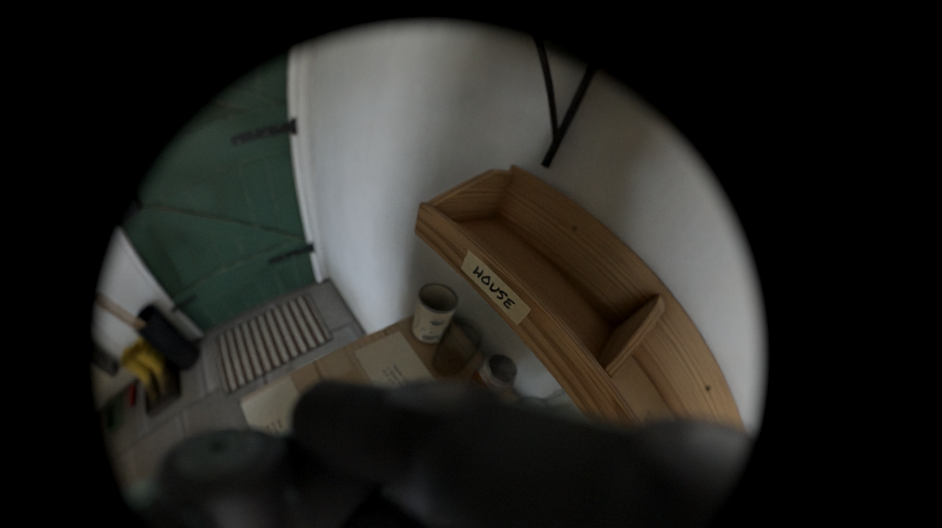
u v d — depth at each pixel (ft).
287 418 1.102
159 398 2.649
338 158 1.977
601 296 0.753
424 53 0.601
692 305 0.477
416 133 1.060
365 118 1.290
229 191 2.132
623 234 0.596
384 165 1.467
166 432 2.462
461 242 0.654
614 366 0.486
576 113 0.447
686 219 0.373
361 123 1.362
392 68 0.794
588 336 0.688
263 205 2.713
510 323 0.654
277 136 1.921
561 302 0.744
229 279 3.198
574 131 0.504
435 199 0.717
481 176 0.721
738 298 0.302
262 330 3.934
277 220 3.098
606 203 0.587
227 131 1.372
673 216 0.409
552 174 0.684
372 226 2.122
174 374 2.973
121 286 1.473
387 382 1.341
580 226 0.688
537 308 0.550
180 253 2.178
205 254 2.560
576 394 0.558
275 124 1.747
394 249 1.993
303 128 2.048
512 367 1.149
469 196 0.767
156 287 2.101
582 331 0.692
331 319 4.430
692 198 0.316
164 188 1.262
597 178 0.558
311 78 1.412
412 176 1.312
